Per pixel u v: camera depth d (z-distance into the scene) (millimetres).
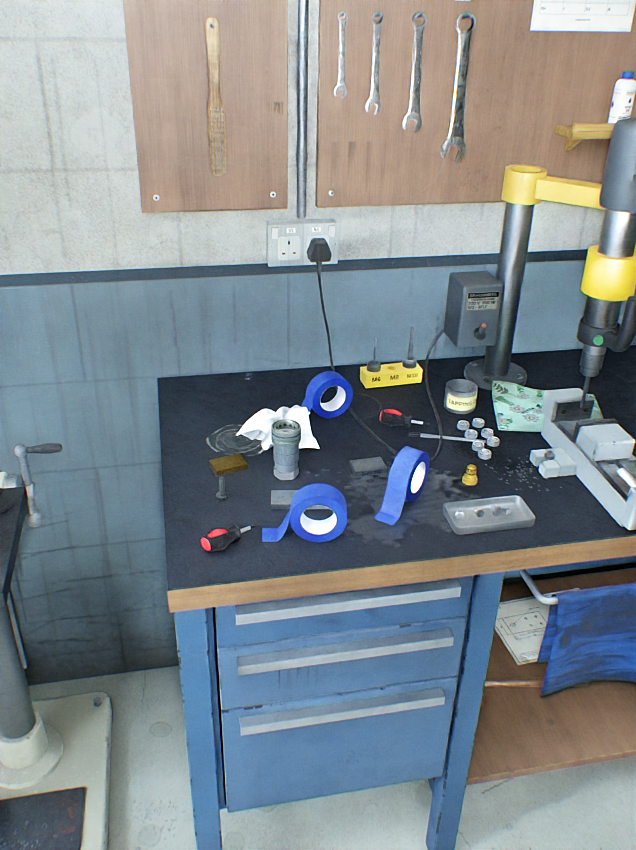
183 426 1548
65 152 1472
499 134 1594
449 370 1795
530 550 1247
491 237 1730
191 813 1797
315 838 1752
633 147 1178
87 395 1724
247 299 1688
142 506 1896
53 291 1596
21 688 1716
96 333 1658
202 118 1467
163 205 1531
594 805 1836
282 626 1251
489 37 1497
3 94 1404
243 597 1176
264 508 1317
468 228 1709
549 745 1717
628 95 1552
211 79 1398
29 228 1526
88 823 1713
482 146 1600
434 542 1247
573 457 1426
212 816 1476
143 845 1729
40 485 1812
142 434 1799
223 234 1608
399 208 1655
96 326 1651
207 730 1356
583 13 1509
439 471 1427
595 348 1361
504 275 1625
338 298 1729
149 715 2031
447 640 1313
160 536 1951
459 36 1456
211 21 1354
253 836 1752
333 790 1489
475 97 1548
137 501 1887
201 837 1501
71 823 1705
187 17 1380
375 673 1350
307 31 1433
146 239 1582
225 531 1215
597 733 1747
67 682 2119
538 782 1886
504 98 1560
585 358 1381
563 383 1749
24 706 1741
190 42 1400
